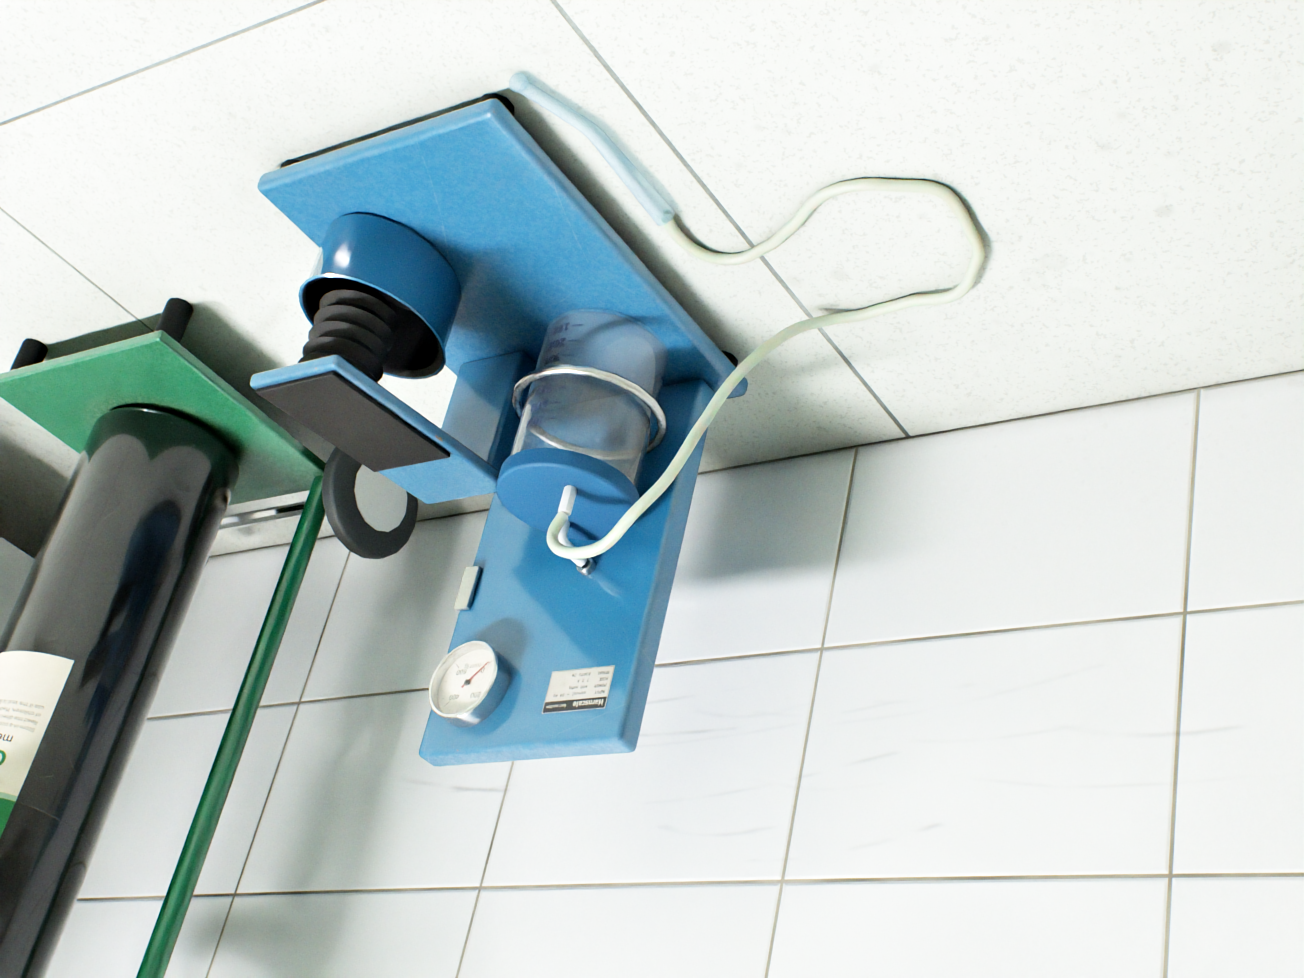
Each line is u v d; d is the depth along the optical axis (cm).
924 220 134.8
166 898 153.7
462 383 156.1
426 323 142.0
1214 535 136.8
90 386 169.3
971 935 130.1
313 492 173.7
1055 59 119.2
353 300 140.6
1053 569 143.1
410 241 142.8
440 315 144.3
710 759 151.7
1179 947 121.5
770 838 144.1
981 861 132.8
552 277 144.9
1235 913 120.7
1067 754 133.6
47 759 151.9
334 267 140.1
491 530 156.2
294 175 141.3
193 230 155.1
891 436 159.3
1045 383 148.4
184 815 185.6
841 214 136.1
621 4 122.9
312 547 171.5
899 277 140.9
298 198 143.2
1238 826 123.7
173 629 164.4
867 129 128.0
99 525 162.4
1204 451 141.3
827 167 132.1
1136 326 140.0
